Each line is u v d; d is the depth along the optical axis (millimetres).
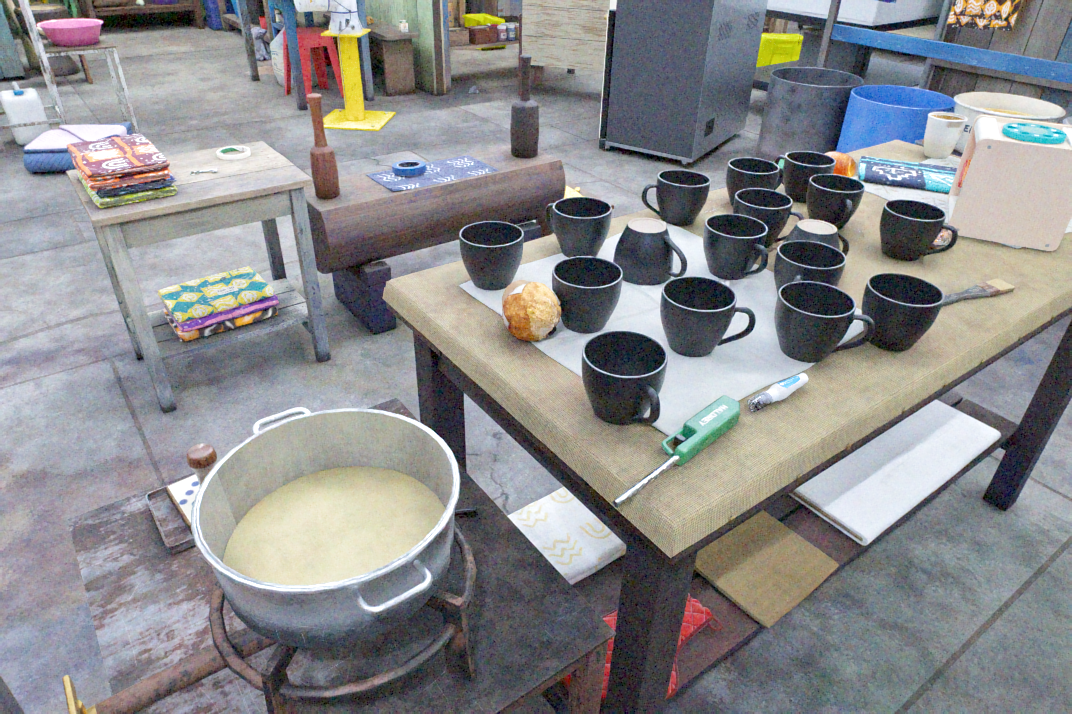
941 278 1199
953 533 1800
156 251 3028
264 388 2236
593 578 1380
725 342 973
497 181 2557
